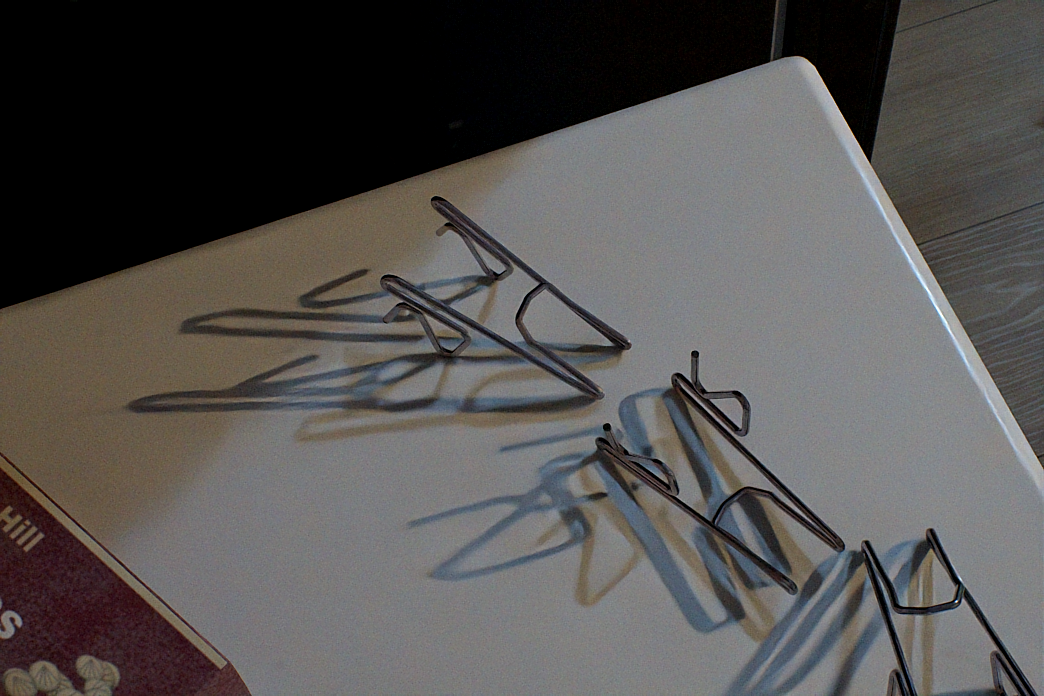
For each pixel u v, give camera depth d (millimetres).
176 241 854
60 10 706
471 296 636
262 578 586
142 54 742
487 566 585
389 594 581
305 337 630
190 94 772
